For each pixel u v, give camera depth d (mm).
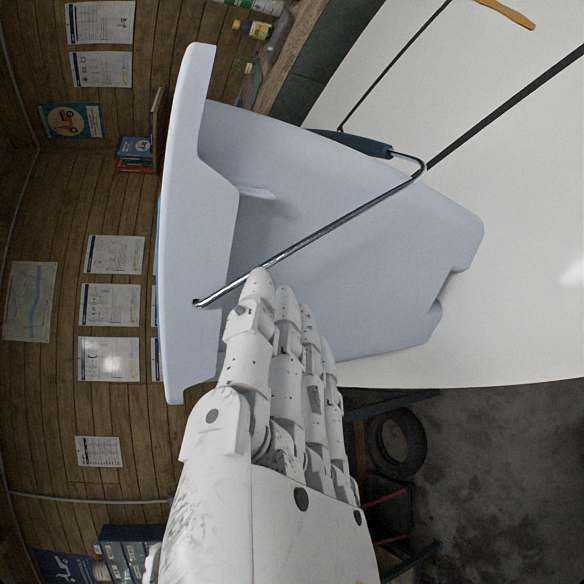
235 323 86
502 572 566
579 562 305
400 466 1177
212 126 135
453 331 328
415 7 321
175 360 184
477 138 280
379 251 231
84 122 1145
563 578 320
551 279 210
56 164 1231
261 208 172
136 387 1178
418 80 357
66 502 844
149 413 1169
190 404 1261
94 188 1311
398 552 945
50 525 750
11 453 789
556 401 630
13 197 1078
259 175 159
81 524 834
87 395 1065
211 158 143
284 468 54
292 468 56
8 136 992
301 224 189
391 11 378
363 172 186
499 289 269
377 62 443
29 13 433
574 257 185
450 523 902
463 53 267
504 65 217
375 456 1338
